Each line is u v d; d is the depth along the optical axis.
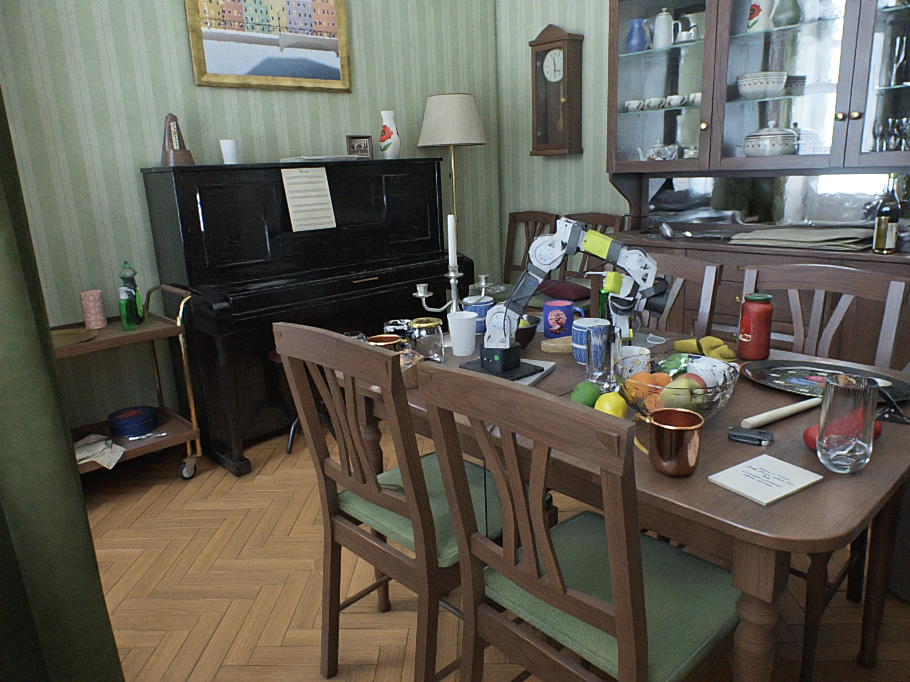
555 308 1.943
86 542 1.094
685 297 3.153
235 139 3.210
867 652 1.645
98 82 2.775
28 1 2.569
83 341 2.527
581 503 2.502
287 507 2.566
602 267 3.474
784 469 1.089
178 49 2.968
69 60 2.692
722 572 1.279
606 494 0.884
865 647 1.645
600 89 3.784
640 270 1.454
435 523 1.501
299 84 3.371
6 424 0.995
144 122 2.921
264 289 2.773
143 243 2.998
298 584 2.084
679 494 1.035
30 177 2.665
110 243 2.905
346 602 1.709
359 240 3.346
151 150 2.959
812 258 2.701
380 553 1.487
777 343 2.877
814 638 1.562
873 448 1.164
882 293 1.710
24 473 1.020
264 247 3.001
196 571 2.175
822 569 1.513
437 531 1.468
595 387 1.381
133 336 2.559
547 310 1.961
